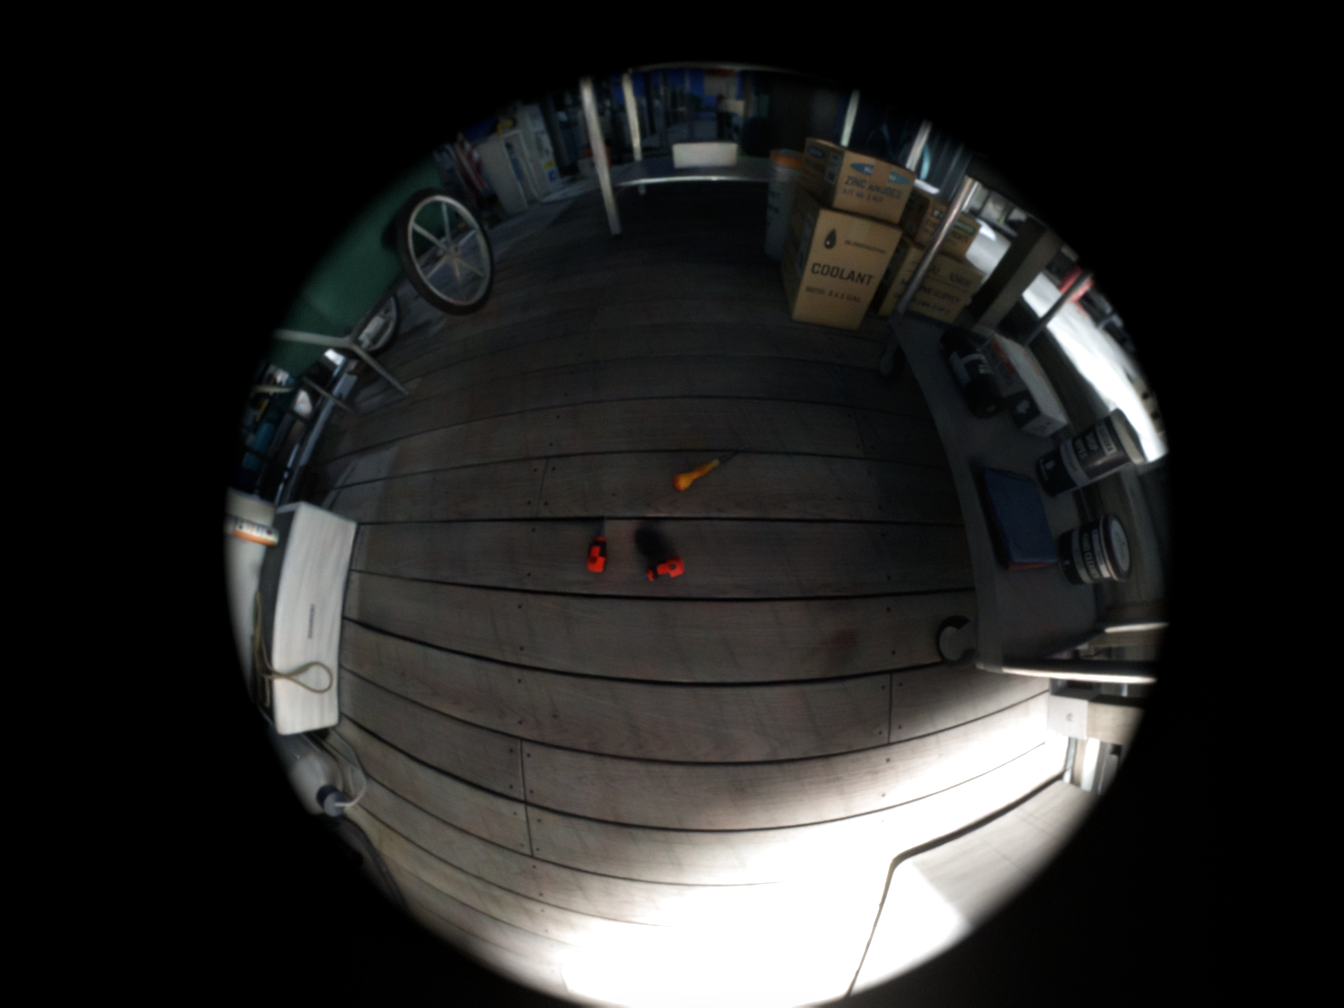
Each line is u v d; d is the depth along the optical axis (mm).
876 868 311
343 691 403
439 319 781
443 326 756
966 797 335
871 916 268
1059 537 317
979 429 383
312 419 713
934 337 451
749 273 730
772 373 595
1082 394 460
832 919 278
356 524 516
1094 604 283
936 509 502
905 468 527
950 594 455
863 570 473
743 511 507
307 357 330
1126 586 353
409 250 375
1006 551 297
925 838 319
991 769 351
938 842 313
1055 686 370
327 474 597
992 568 296
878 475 523
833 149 257
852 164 257
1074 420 517
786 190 503
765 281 715
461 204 451
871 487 516
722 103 1210
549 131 1286
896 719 399
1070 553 282
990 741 365
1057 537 323
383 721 393
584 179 1433
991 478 333
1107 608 265
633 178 662
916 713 399
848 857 326
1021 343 396
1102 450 211
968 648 340
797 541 491
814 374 595
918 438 548
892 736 391
